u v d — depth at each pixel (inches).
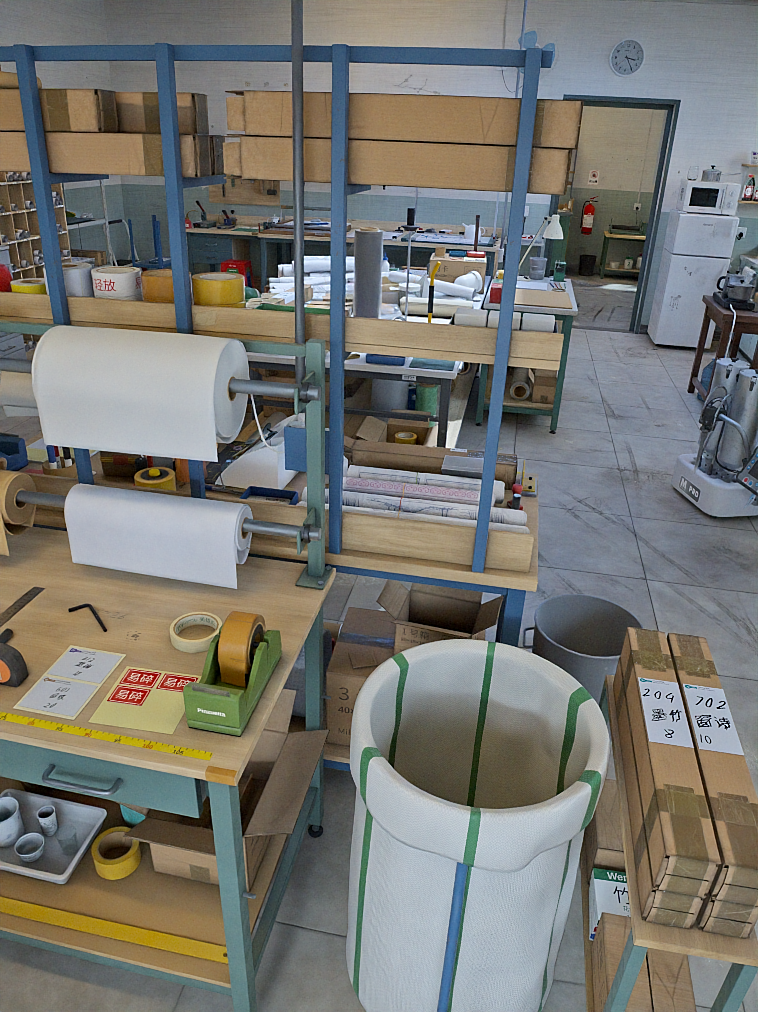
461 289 163.97
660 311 259.89
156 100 55.59
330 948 64.32
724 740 47.04
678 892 40.27
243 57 49.22
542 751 58.53
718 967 63.56
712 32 237.04
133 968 55.35
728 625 110.96
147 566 57.10
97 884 60.48
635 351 259.58
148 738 44.00
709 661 54.44
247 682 47.73
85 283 61.43
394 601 75.91
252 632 46.78
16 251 207.17
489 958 49.75
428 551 63.60
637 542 133.64
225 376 49.47
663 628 109.77
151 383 48.23
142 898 59.55
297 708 82.80
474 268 181.95
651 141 382.09
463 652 56.91
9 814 64.69
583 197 400.60
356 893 54.32
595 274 414.94
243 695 43.78
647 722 48.37
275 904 60.12
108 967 61.87
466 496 68.90
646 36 241.28
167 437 49.41
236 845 46.18
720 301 193.62
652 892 40.84
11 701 46.30
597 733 48.98
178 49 49.75
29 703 46.14
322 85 267.36
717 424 143.69
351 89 266.12
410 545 63.68
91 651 51.04
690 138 252.02
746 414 134.83
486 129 48.82
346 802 78.98
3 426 173.93
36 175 54.58
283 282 180.27
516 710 58.36
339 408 58.23
